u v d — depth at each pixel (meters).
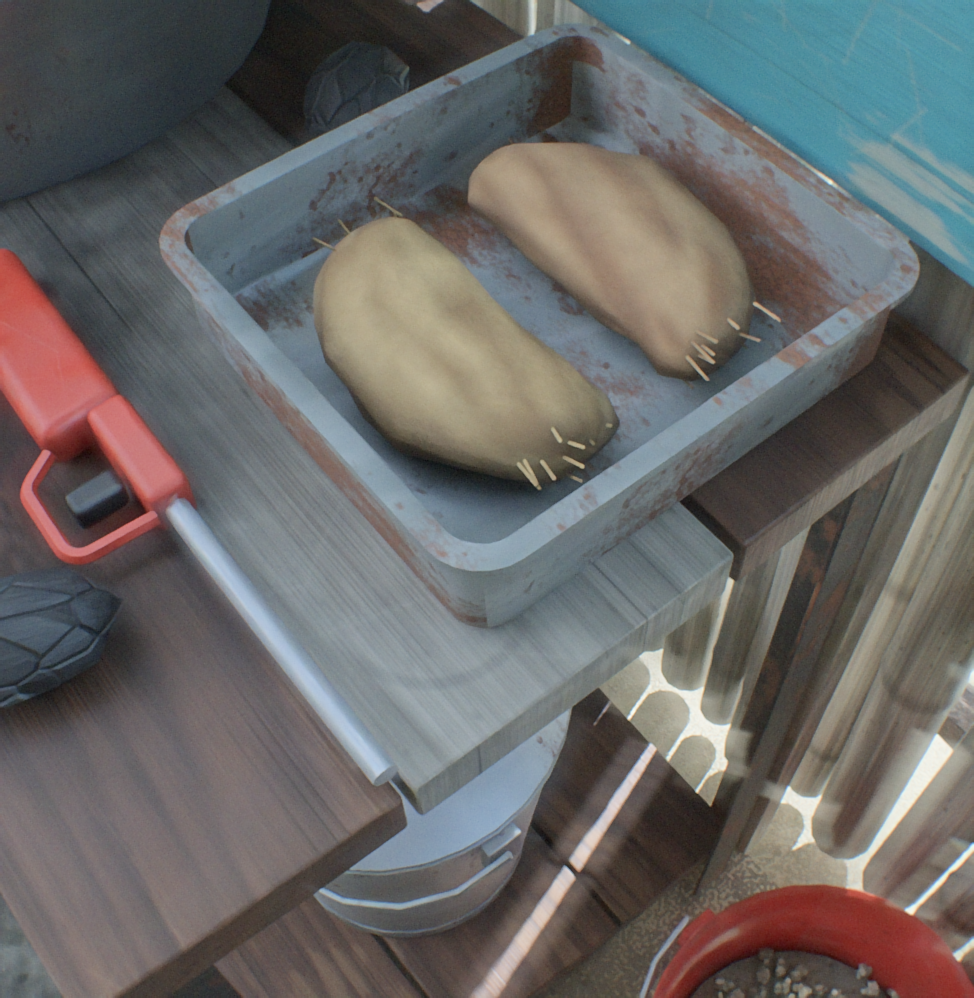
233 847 0.364
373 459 0.380
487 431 0.405
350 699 0.391
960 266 0.428
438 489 0.431
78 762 0.380
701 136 0.478
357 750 0.365
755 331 0.468
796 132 0.461
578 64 0.512
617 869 0.865
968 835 0.760
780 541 0.439
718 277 0.436
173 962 0.346
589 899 0.854
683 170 0.500
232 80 0.568
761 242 0.485
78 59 0.481
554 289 0.482
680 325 0.428
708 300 0.432
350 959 0.833
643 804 0.892
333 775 0.376
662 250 0.441
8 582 0.384
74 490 0.417
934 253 0.436
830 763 0.898
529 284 0.484
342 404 0.453
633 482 0.373
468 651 0.399
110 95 0.506
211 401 0.459
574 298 0.464
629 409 0.448
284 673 0.396
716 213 0.497
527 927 0.843
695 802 0.891
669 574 0.413
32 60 0.468
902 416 0.448
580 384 0.413
